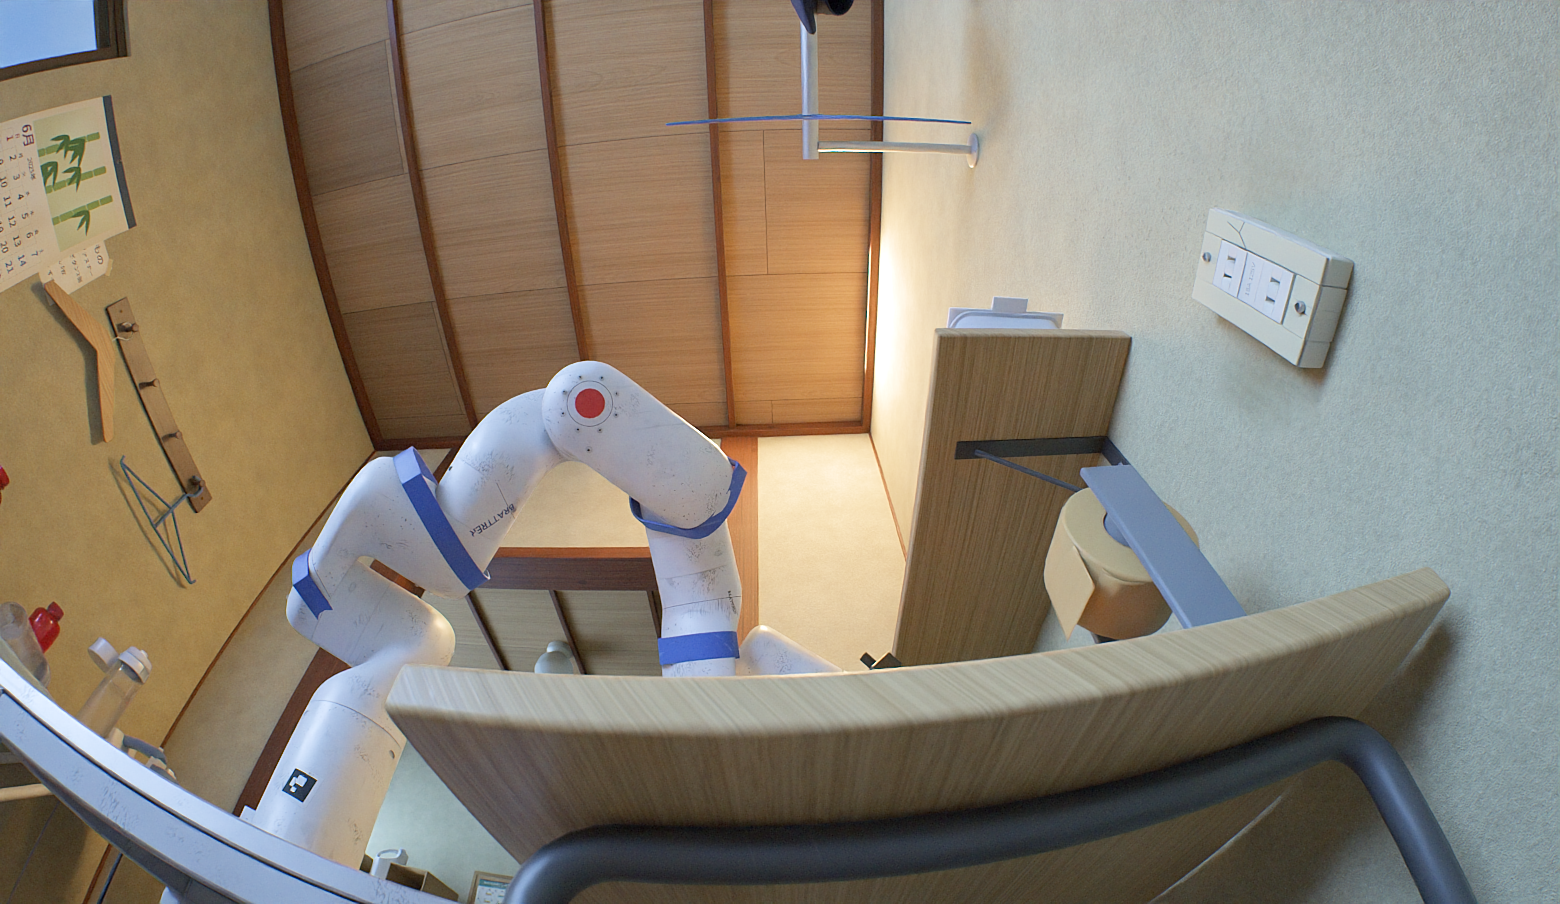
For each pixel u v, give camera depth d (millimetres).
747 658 567
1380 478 234
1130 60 433
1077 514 332
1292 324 278
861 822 189
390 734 409
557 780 176
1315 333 266
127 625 870
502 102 1494
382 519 469
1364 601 169
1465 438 173
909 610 688
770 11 1401
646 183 1653
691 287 1830
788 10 1401
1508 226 131
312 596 432
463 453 527
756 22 1417
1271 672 165
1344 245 247
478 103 1488
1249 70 293
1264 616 174
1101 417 553
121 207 838
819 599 1428
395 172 1571
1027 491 599
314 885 194
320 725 367
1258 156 307
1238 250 318
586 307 1852
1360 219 231
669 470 511
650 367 1971
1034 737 168
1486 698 142
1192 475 425
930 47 1030
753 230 1741
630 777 173
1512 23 88
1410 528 210
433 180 1599
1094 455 577
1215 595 247
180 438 1068
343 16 1280
